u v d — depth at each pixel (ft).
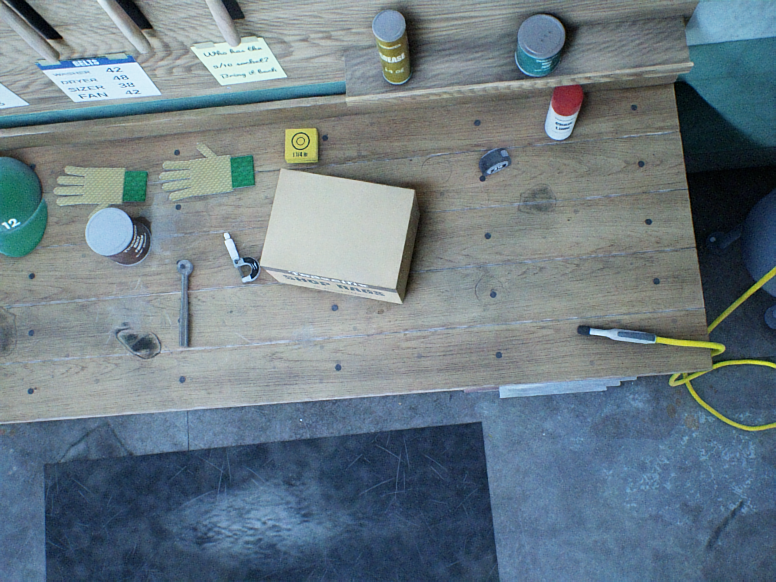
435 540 9.030
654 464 8.983
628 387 9.150
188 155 6.927
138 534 9.332
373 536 9.100
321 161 6.813
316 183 6.091
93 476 9.493
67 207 6.941
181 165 6.879
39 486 9.542
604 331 6.307
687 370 6.261
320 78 6.281
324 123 6.869
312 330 6.571
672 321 6.334
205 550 9.235
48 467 9.558
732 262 9.289
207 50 5.709
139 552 9.292
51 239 6.904
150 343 6.668
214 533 9.255
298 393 6.493
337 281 6.052
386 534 9.091
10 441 9.666
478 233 6.590
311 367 6.520
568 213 6.553
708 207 9.421
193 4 5.133
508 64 5.749
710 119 7.885
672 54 5.656
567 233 6.526
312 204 6.065
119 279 6.789
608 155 6.607
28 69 5.819
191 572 9.206
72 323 6.758
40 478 9.557
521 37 5.472
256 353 6.579
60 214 6.936
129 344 6.682
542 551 8.928
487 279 6.518
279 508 9.243
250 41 5.624
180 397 6.571
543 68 5.594
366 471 9.226
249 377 6.550
